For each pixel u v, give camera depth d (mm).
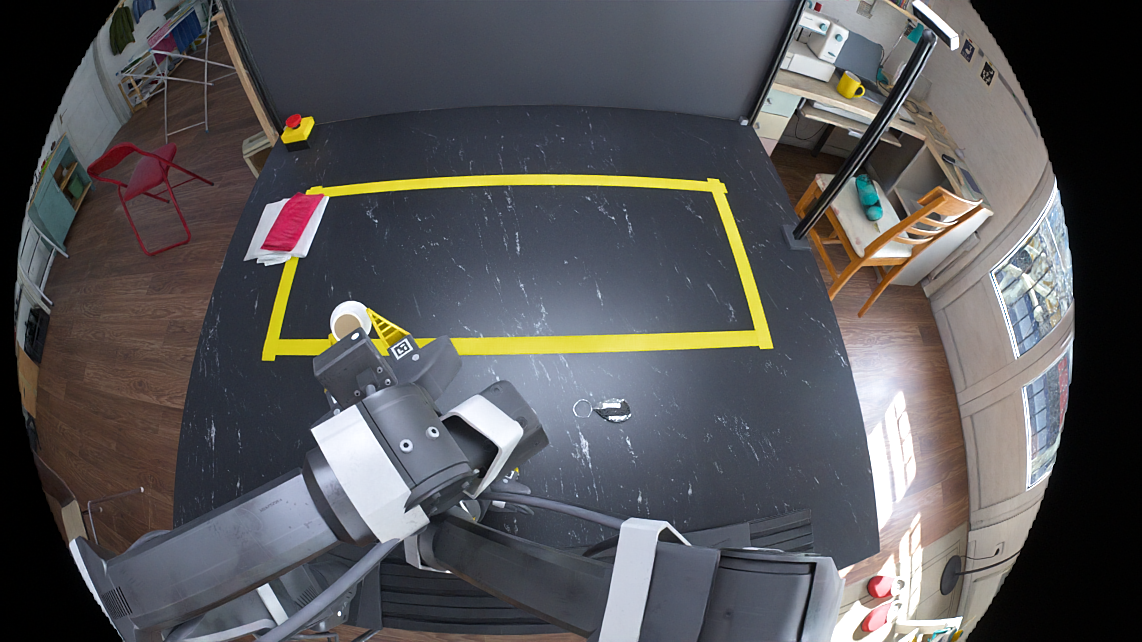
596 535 532
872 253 1179
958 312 1473
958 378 1435
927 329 1615
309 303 677
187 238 1710
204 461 534
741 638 128
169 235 1722
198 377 600
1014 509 767
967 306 1401
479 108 926
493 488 448
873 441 1358
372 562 158
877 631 964
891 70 1488
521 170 828
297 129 823
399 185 804
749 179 857
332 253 726
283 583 316
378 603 434
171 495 1139
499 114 915
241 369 614
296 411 590
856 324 1607
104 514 998
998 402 1118
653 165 853
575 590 187
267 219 749
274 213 755
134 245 1694
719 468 577
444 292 695
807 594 135
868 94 1259
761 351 666
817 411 617
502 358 647
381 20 683
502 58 810
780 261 755
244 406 585
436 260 723
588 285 710
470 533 260
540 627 439
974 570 823
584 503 553
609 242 753
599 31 752
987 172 1106
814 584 136
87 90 1538
